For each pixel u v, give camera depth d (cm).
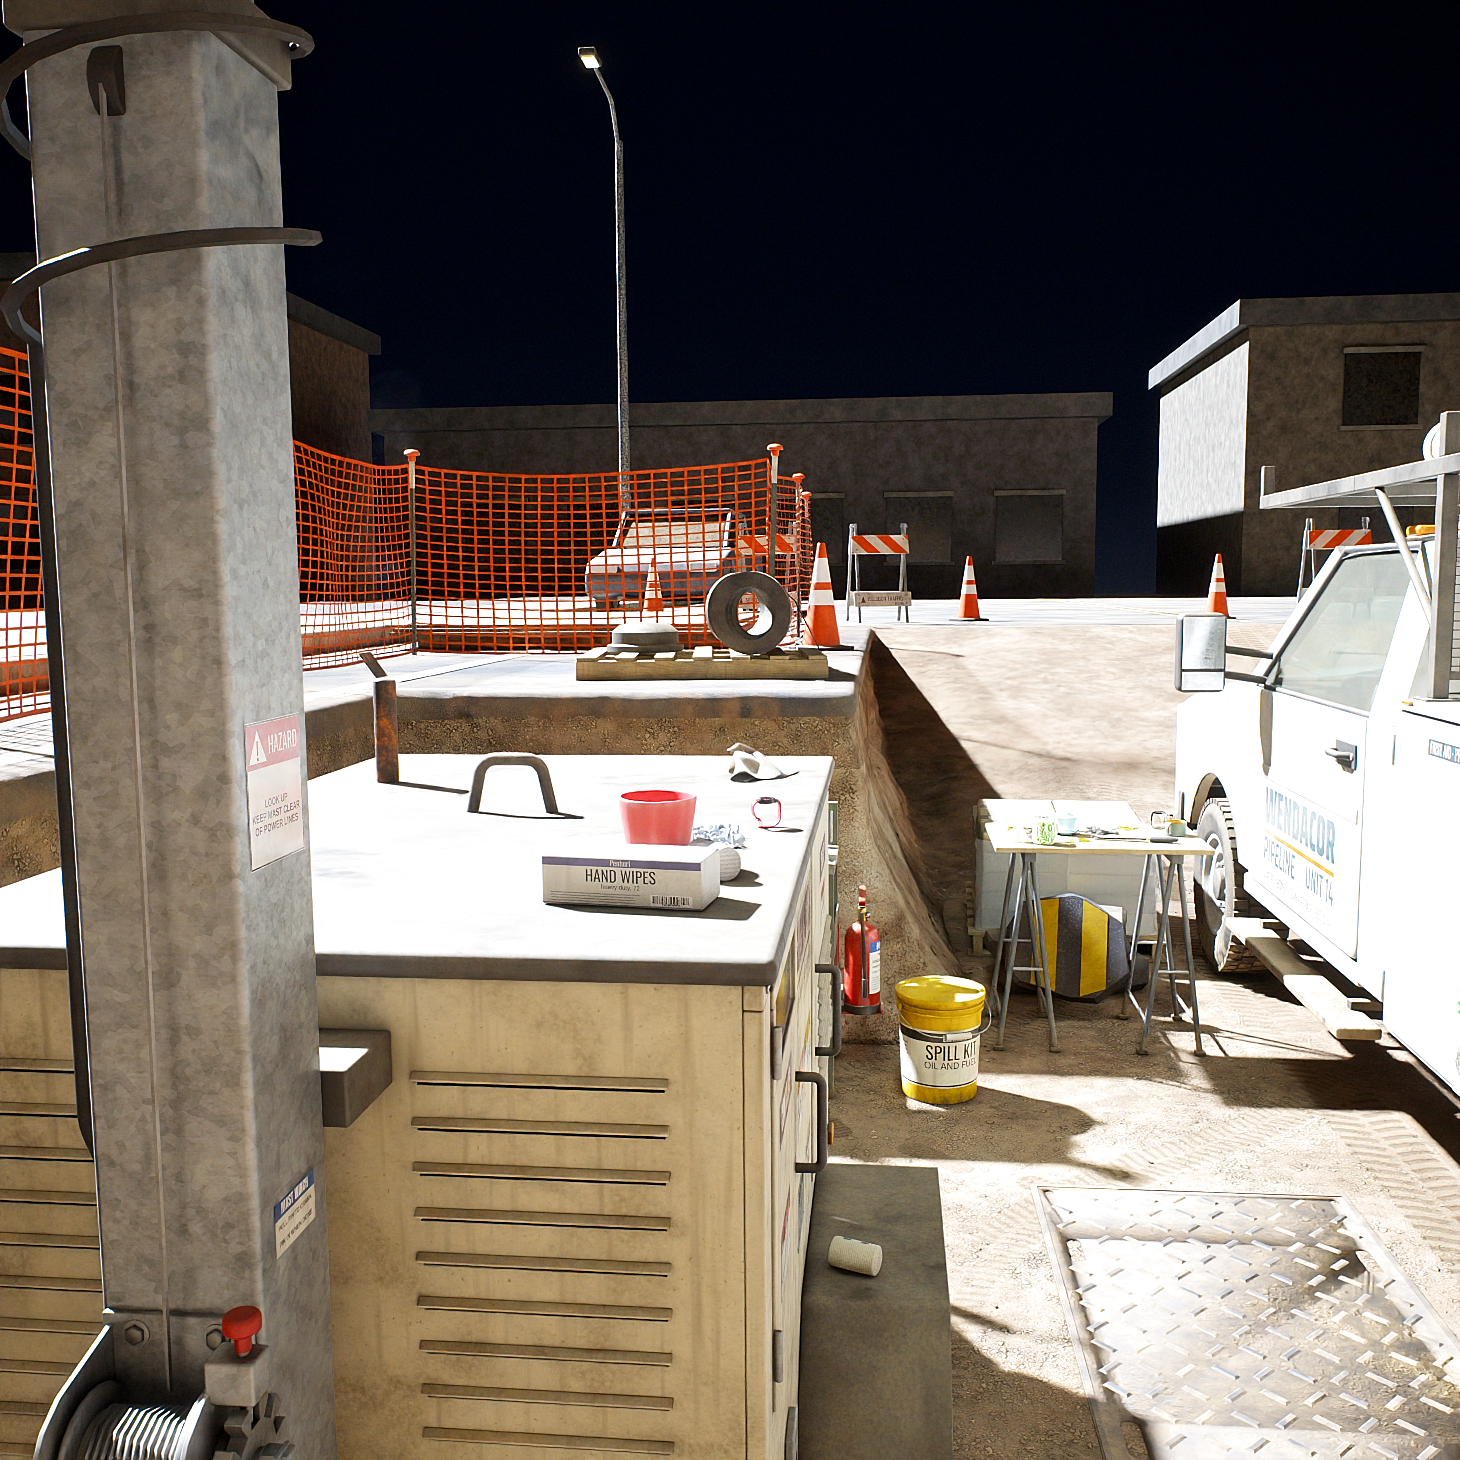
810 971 231.6
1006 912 561.8
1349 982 609.7
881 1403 199.9
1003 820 686.9
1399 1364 313.4
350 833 211.9
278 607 124.1
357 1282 150.0
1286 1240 372.4
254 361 119.2
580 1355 147.4
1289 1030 545.7
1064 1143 438.8
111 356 112.9
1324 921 463.5
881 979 545.9
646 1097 144.0
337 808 235.6
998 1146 436.9
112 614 115.4
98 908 118.5
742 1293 145.3
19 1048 151.4
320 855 194.9
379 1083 142.8
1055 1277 353.9
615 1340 147.4
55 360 113.5
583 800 241.9
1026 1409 298.3
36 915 160.8
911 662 1235.7
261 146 120.4
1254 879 552.8
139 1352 122.0
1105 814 700.1
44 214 112.2
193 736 115.8
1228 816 604.1
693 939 147.3
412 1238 148.7
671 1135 144.1
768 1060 147.8
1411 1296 342.9
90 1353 118.8
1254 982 610.8
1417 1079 491.4
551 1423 149.4
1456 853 349.2
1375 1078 492.8
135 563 114.7
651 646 689.6
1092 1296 344.3
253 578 119.2
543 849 197.8
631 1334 147.2
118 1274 122.3
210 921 117.5
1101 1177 413.7
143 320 112.2
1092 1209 391.7
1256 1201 395.8
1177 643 548.0
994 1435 289.5
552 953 142.6
